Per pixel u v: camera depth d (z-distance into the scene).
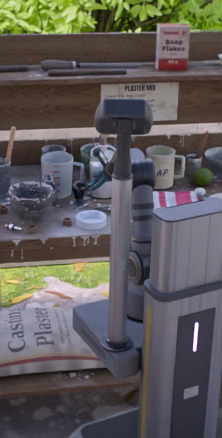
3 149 3.241
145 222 2.451
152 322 2.286
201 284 2.289
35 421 3.237
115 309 2.343
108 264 4.370
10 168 3.251
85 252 2.850
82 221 2.793
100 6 5.296
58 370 3.115
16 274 4.251
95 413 3.290
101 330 2.477
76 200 2.942
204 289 2.279
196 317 2.306
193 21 5.577
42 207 2.796
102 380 3.107
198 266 2.259
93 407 3.323
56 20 5.457
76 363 3.124
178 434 2.457
